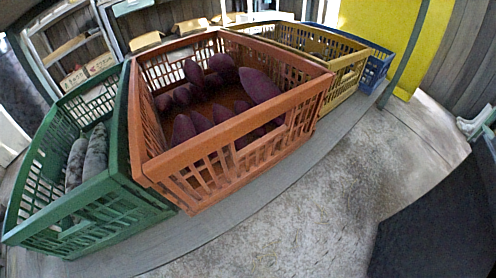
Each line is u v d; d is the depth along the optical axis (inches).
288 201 18.73
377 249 11.43
